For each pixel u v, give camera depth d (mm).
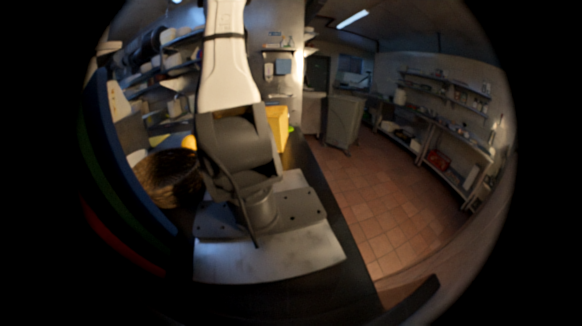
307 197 206
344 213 1150
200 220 148
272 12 1228
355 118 1750
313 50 1777
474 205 544
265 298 84
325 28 2760
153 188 192
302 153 367
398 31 1732
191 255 111
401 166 1774
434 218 842
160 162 231
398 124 2728
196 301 53
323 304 77
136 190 73
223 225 150
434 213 897
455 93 988
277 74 1716
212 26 87
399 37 2013
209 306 55
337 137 2031
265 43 1464
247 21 1241
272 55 1569
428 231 743
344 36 3182
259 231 144
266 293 90
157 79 1011
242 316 56
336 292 90
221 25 91
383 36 2350
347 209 1189
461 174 1060
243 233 144
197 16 977
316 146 2320
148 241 64
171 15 766
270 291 93
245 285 96
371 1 1055
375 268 625
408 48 2439
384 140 2633
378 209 1142
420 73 1621
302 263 121
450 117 1282
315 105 2185
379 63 2937
